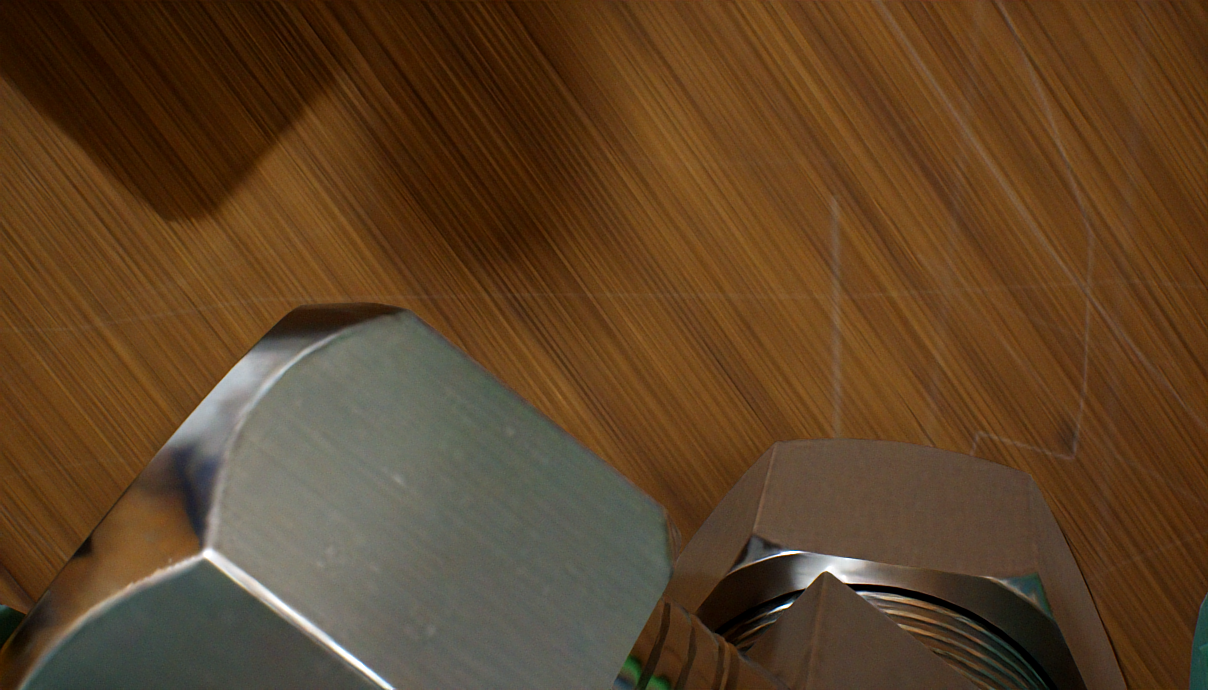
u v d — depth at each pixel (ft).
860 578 0.334
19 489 0.434
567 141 0.382
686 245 0.385
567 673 0.235
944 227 0.374
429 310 0.400
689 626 0.264
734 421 0.397
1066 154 0.365
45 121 0.401
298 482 0.231
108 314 0.414
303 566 0.225
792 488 0.360
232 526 0.223
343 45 0.384
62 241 0.410
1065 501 0.390
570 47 0.375
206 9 0.386
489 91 0.381
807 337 0.387
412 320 0.255
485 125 0.384
